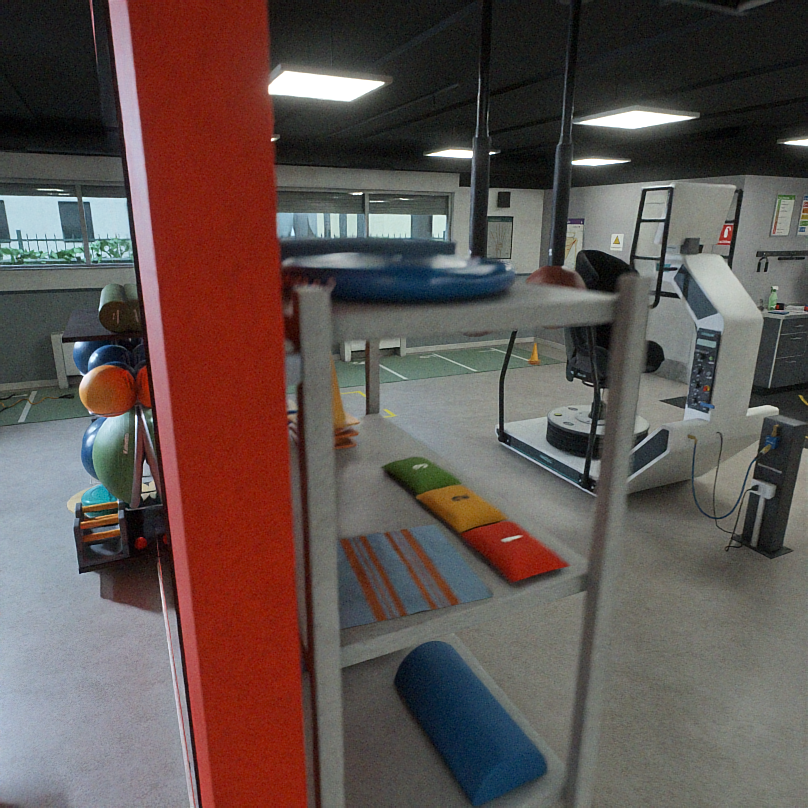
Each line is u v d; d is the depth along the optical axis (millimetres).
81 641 2681
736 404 3608
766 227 6480
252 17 452
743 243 6390
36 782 2006
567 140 2819
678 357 7155
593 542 851
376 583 845
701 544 3534
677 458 3647
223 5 442
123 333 2834
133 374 3081
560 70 3921
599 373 4267
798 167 6451
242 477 543
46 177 6326
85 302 6784
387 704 1151
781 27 3093
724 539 3592
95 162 6463
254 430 537
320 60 3779
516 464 4694
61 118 5968
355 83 3170
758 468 3430
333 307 663
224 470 534
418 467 1179
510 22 3045
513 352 8786
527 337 9577
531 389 6836
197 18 437
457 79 4250
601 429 4393
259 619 589
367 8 2861
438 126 6298
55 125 6244
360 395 6551
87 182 6549
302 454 611
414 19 3010
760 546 3475
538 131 6589
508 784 969
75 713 2288
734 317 3417
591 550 857
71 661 2559
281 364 532
